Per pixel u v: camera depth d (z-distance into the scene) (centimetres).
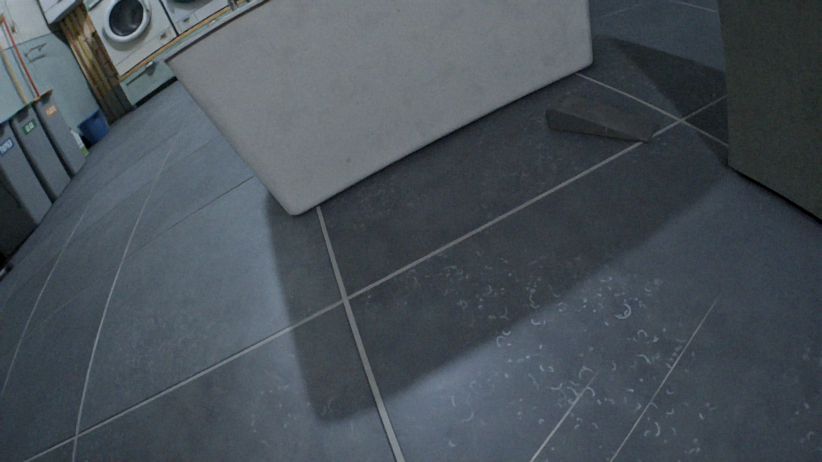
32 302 84.4
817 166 24.1
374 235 47.9
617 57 60.6
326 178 55.0
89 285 72.2
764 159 29.8
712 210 33.1
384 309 39.2
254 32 41.4
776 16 20.8
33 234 156.7
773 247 27.7
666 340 26.9
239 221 63.0
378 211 51.0
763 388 21.0
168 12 291.7
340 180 56.0
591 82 56.9
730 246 29.8
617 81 54.9
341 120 51.5
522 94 59.0
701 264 29.9
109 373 47.3
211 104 44.0
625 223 36.2
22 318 80.3
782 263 26.3
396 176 55.4
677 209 34.9
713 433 20.8
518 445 25.9
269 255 52.7
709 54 52.9
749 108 28.7
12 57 205.3
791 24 19.9
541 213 41.0
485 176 48.6
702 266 29.8
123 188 115.3
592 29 72.8
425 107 54.8
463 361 32.3
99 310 61.8
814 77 20.5
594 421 25.1
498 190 46.0
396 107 53.3
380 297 40.5
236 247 57.5
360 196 55.0
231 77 43.2
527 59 56.1
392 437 29.6
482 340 33.1
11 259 150.2
